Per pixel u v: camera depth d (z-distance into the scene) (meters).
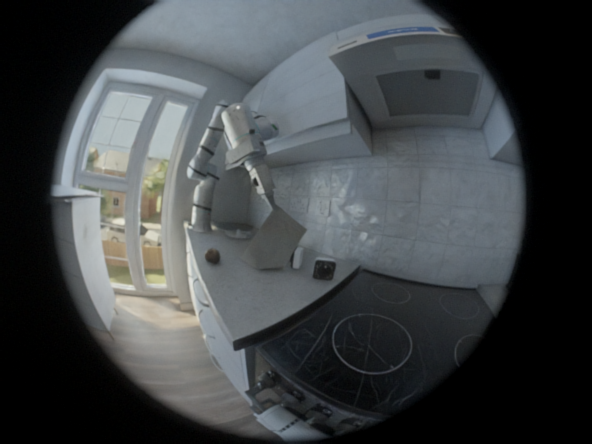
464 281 0.173
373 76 0.268
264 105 0.753
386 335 0.151
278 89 0.667
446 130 0.288
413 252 0.392
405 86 0.248
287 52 0.750
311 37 0.567
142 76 0.422
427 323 0.130
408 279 0.384
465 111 0.143
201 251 0.464
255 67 0.934
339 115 0.373
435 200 0.349
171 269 0.964
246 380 0.147
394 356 0.090
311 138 0.473
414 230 0.405
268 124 0.486
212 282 0.293
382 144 0.532
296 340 0.173
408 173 0.443
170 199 0.983
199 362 0.372
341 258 0.625
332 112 0.393
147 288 0.739
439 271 0.285
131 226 0.697
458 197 0.267
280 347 0.153
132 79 0.372
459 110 0.167
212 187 0.783
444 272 0.266
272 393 0.097
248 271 0.404
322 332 0.194
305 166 0.870
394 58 0.169
